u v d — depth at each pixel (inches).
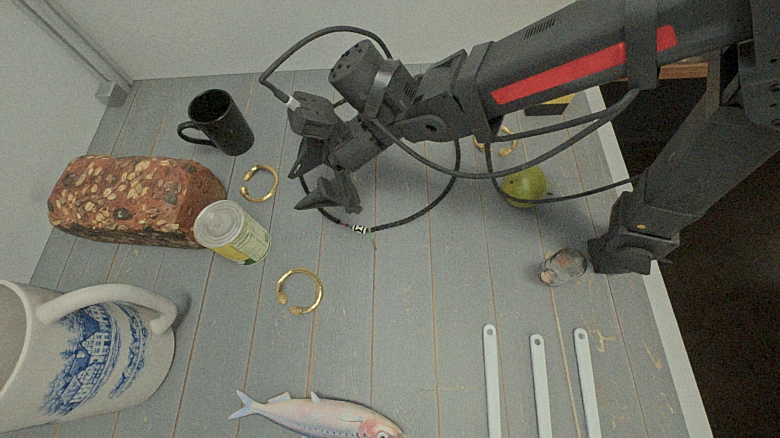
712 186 10.89
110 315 15.98
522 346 18.30
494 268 20.18
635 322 18.31
